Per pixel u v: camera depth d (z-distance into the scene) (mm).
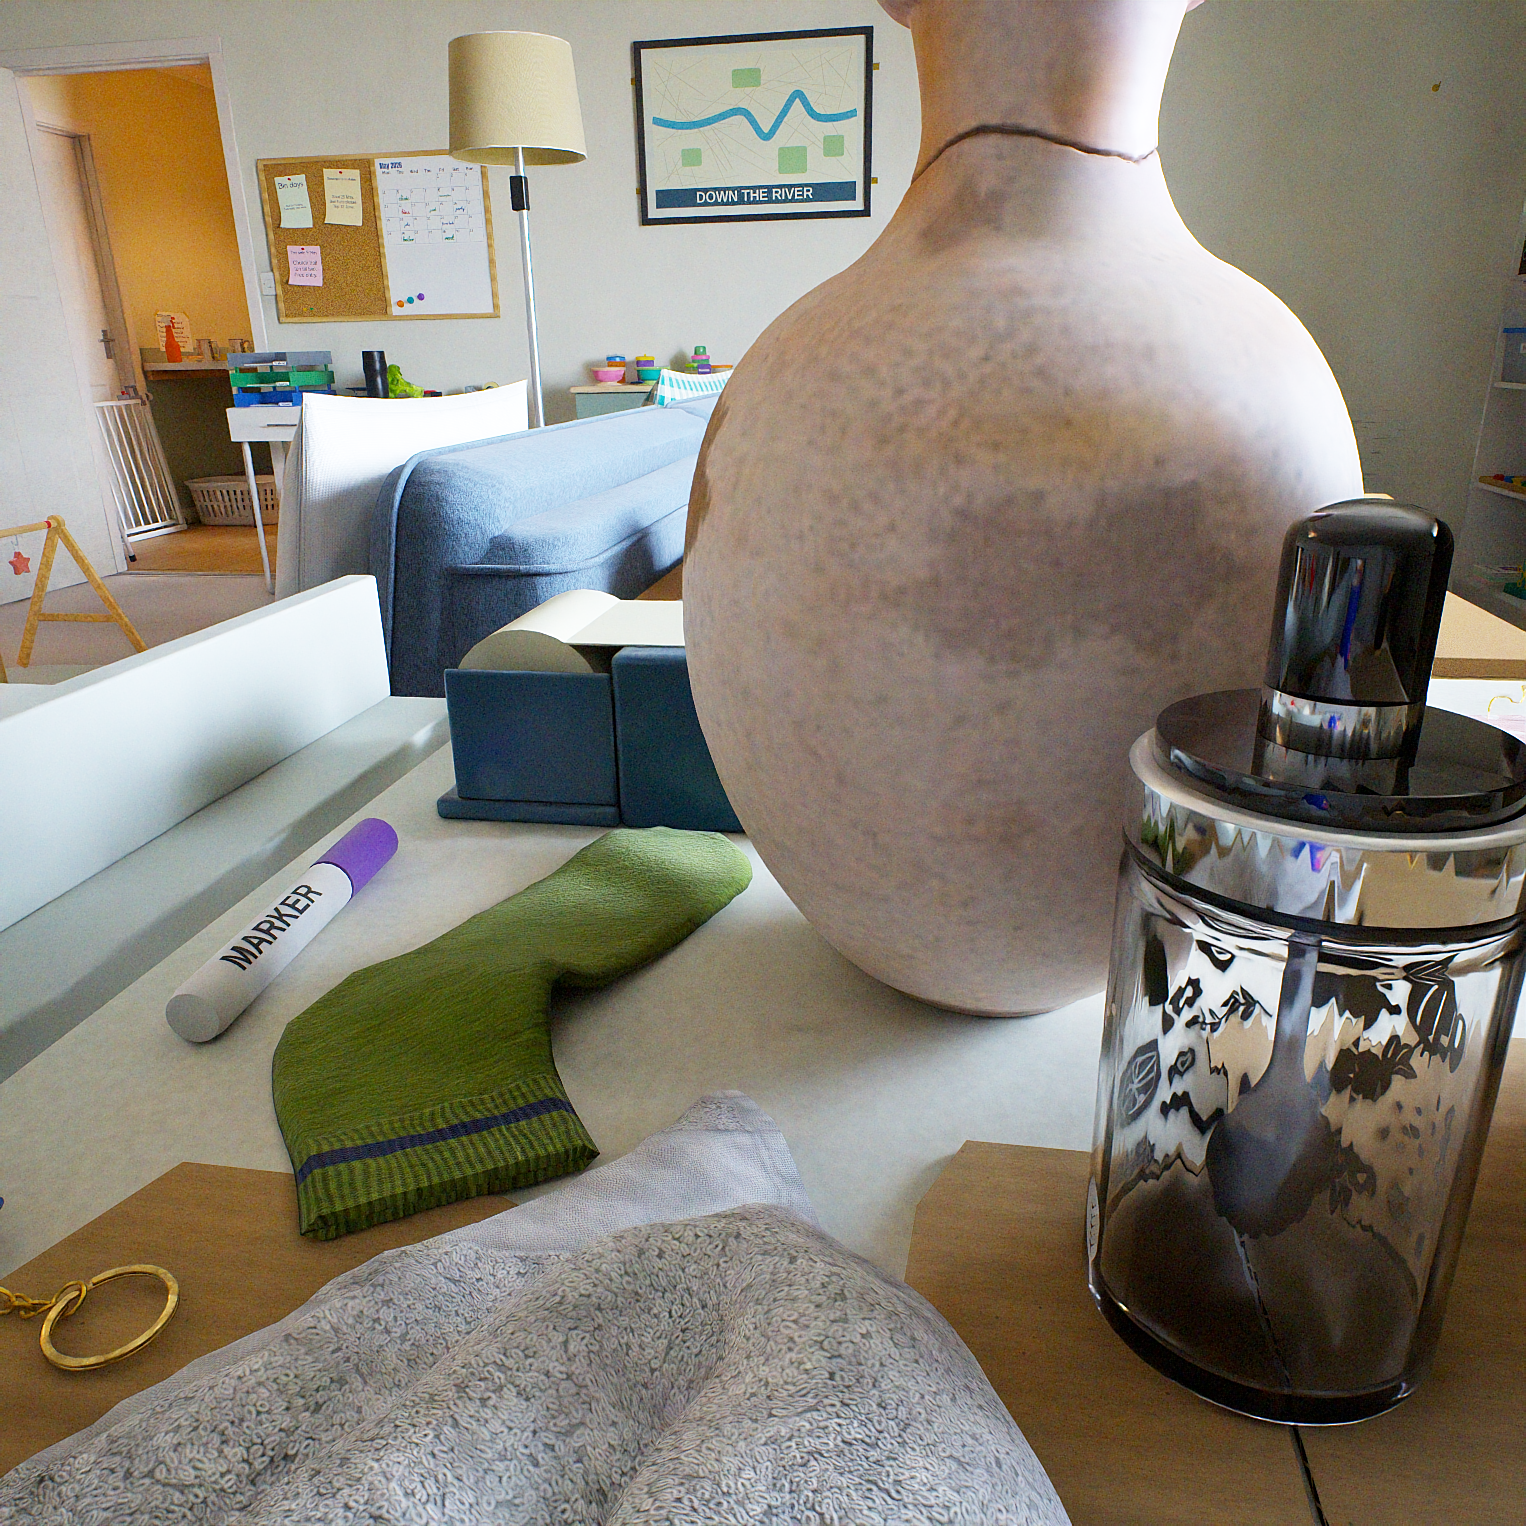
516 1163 269
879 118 4125
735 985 359
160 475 6597
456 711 471
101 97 6054
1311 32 3821
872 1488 138
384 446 949
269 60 4415
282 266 4660
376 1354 185
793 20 4068
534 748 470
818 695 267
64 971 375
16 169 4627
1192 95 3938
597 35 4191
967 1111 298
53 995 363
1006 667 247
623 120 4272
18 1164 285
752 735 289
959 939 292
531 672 460
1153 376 240
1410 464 4206
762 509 269
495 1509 139
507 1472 144
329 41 4355
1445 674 708
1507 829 170
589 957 358
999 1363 221
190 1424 164
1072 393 239
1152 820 192
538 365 2704
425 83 4347
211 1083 316
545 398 4671
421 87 4354
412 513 856
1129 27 259
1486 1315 229
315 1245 253
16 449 4685
